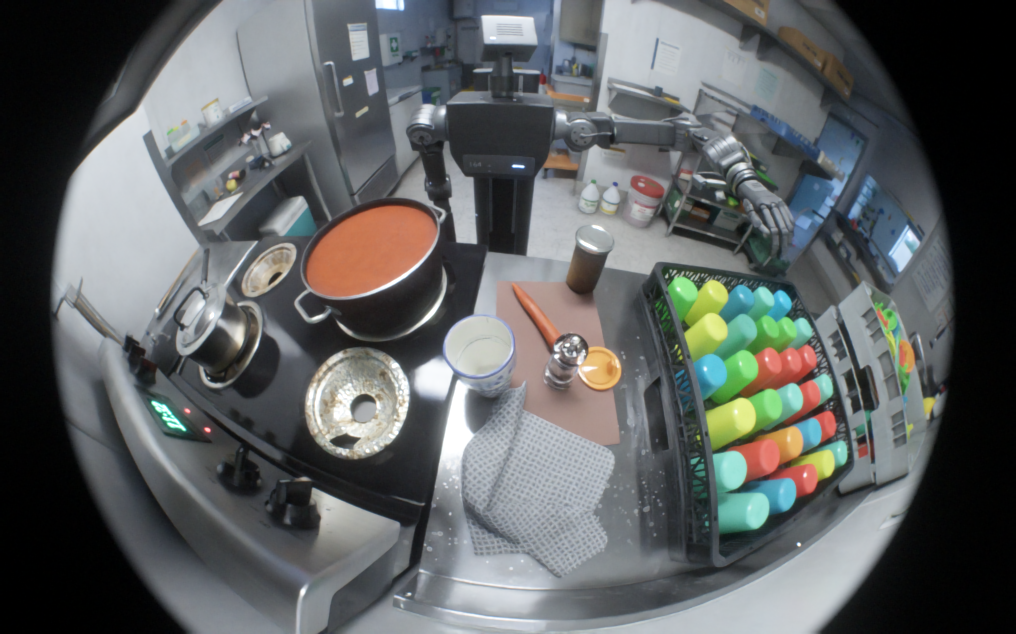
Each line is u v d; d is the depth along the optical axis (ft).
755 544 0.522
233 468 0.445
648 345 1.439
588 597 0.663
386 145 6.308
